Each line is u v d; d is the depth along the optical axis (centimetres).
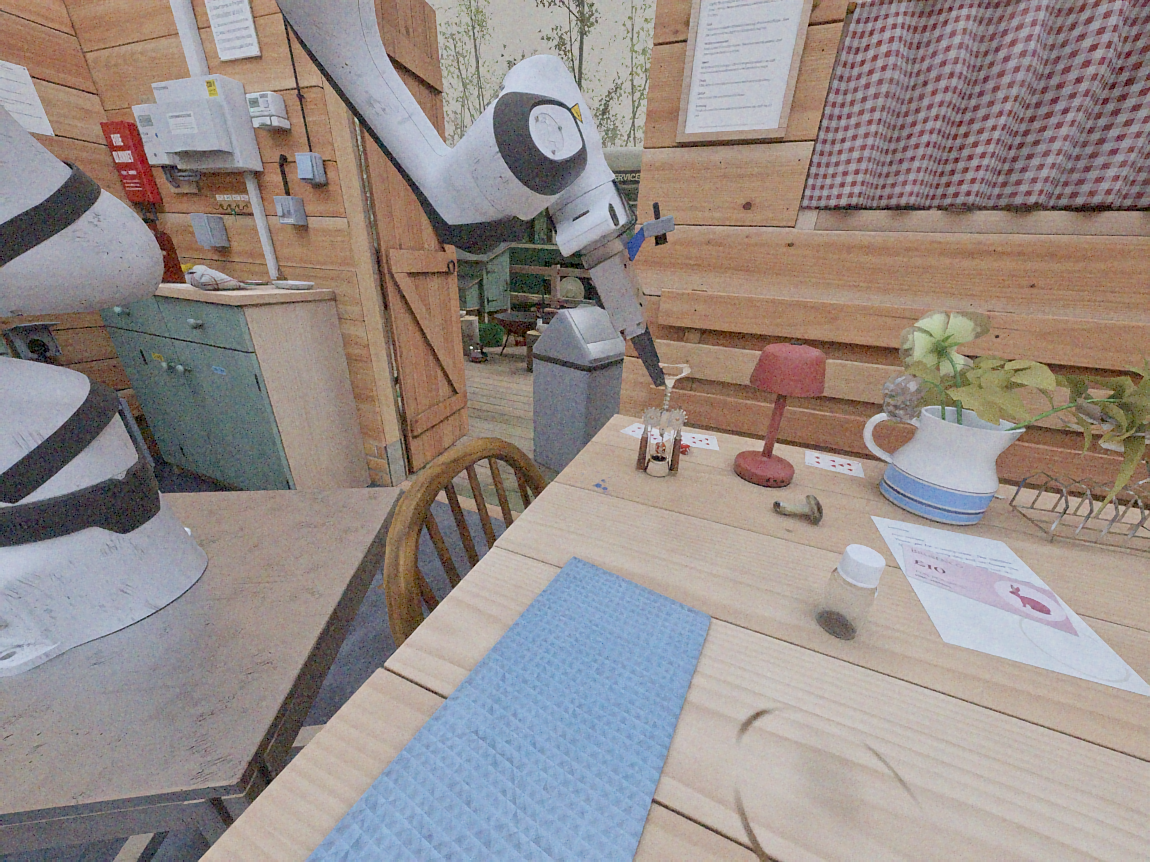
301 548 48.8
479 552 151.9
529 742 26.6
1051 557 48.4
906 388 45.4
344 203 142.5
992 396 46.7
